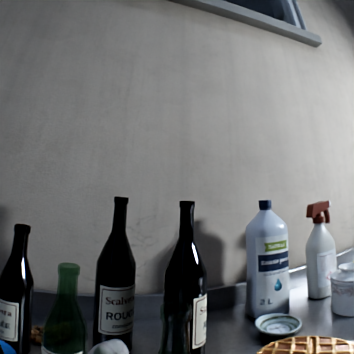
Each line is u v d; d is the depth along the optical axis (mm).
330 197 730
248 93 827
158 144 629
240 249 551
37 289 355
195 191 598
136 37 776
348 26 1447
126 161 578
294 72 977
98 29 739
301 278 533
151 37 797
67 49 668
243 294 473
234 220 589
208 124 712
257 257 444
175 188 585
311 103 924
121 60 715
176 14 891
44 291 355
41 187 476
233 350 268
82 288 395
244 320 374
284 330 302
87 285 402
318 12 1351
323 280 437
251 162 697
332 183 763
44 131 540
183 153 641
